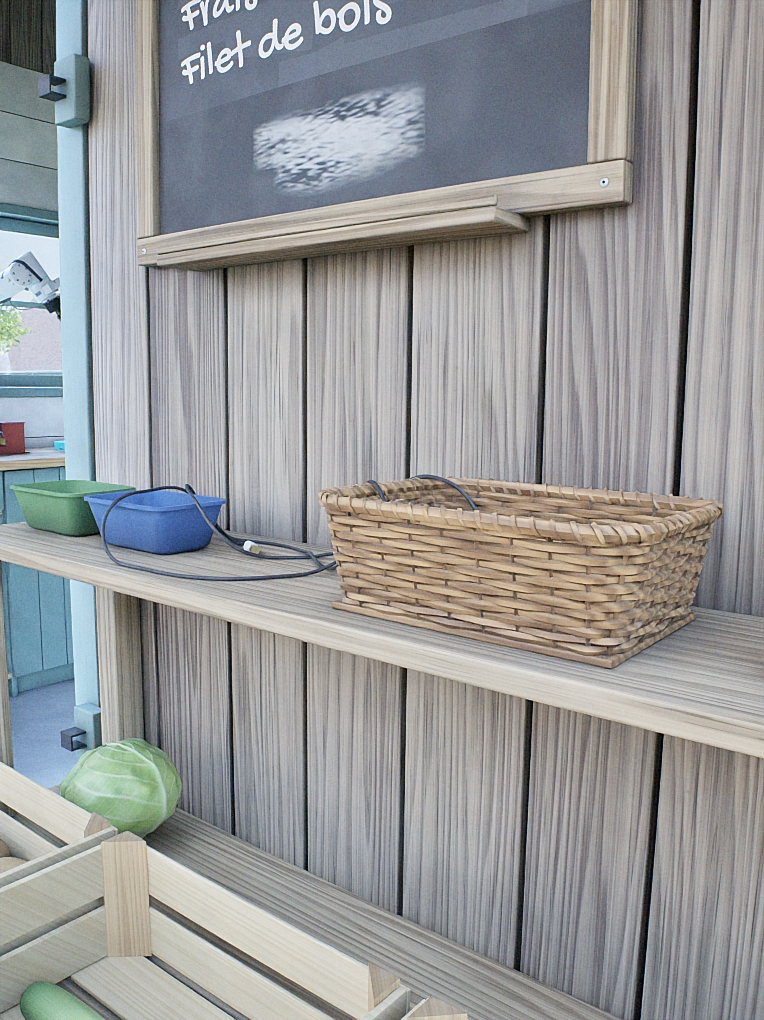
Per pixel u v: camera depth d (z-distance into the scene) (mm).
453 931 939
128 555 918
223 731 1154
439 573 621
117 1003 757
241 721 1127
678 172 706
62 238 1267
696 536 627
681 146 702
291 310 997
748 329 684
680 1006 777
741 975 738
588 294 768
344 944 861
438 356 876
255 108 987
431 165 845
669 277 721
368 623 662
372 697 979
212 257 978
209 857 1022
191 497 924
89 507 1018
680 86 697
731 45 667
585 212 761
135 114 1143
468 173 820
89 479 1283
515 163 787
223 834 1077
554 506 763
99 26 1176
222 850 1038
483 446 853
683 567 617
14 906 738
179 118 1072
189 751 1206
